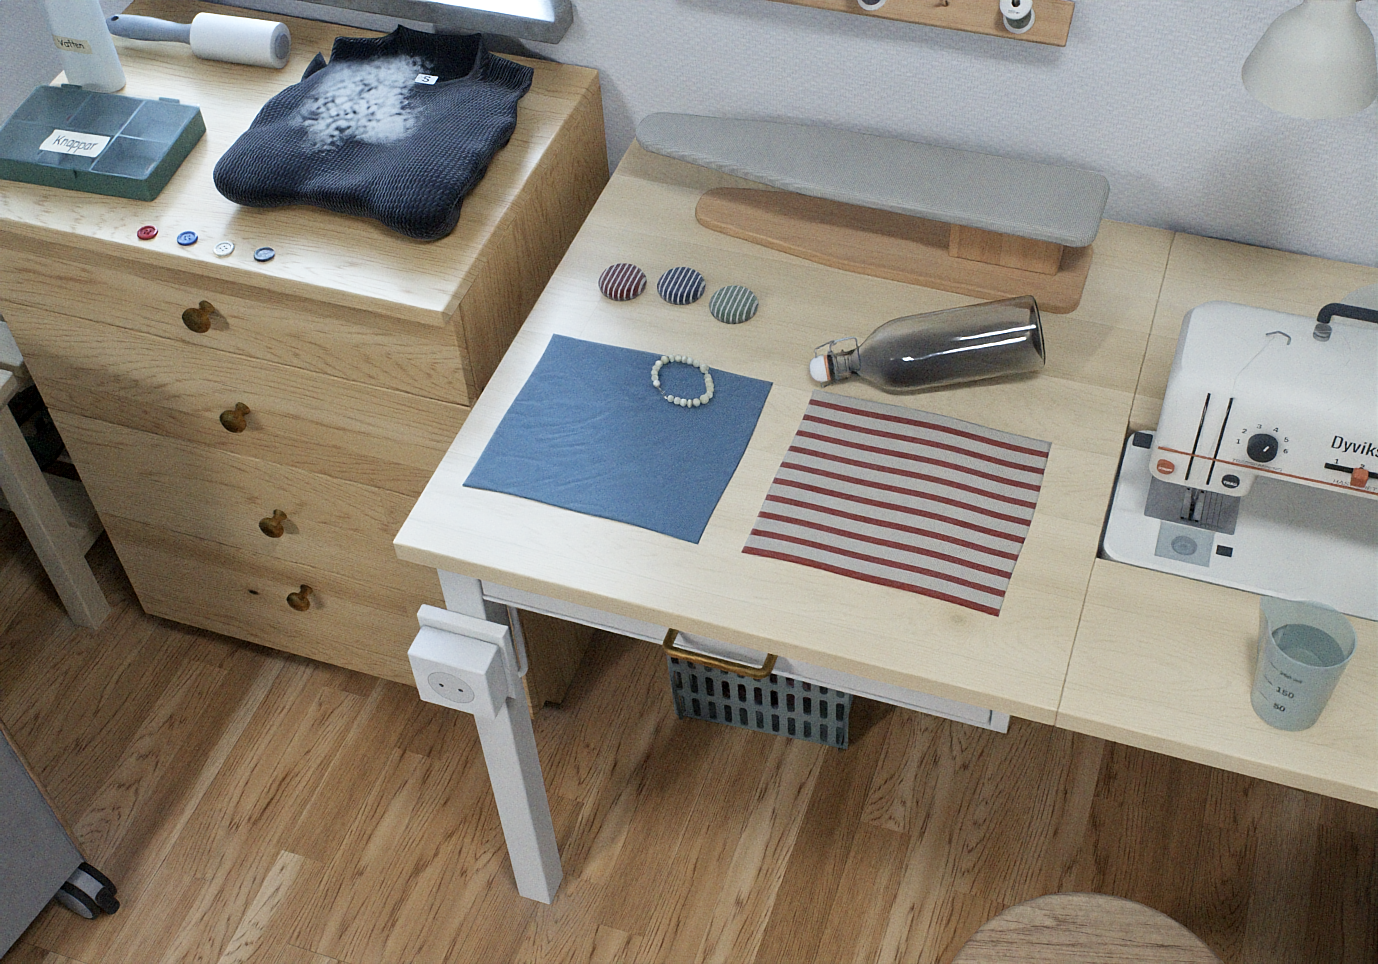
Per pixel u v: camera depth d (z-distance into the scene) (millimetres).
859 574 1518
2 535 2563
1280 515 1548
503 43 1952
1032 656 1453
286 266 1705
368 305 1680
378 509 1983
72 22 1844
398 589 2105
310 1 1934
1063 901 1613
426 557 1564
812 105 1871
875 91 1830
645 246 1831
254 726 2315
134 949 2100
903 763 2240
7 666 2398
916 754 2248
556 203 1882
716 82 1892
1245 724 1400
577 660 2352
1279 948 2048
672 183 1902
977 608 1488
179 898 2145
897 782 2221
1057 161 1819
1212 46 1659
